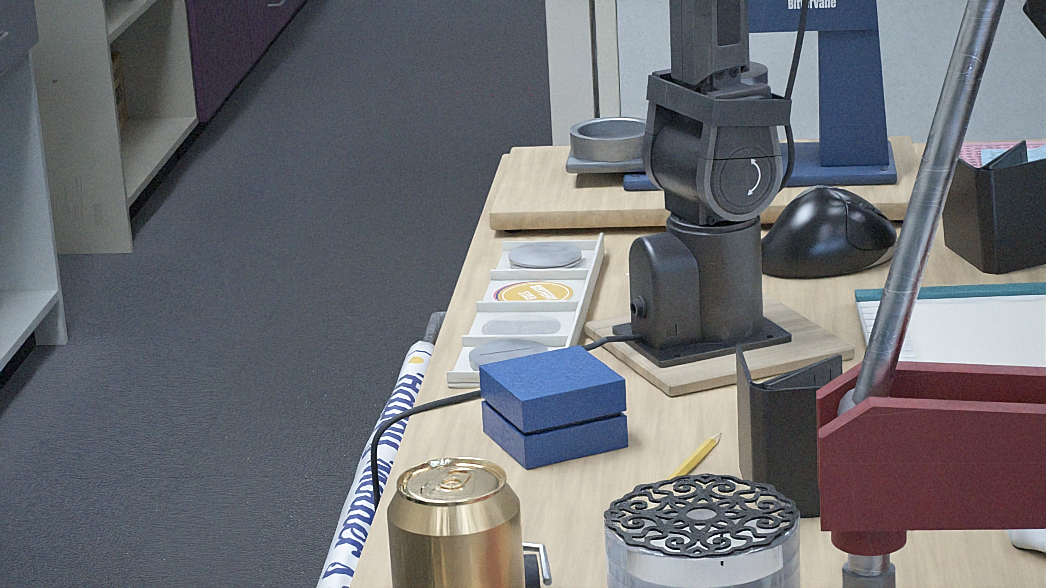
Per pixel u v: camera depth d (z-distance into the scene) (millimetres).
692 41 1558
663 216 1891
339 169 5373
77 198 4850
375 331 4355
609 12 3137
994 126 3135
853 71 1905
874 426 1030
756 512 1232
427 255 4755
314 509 3625
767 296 1715
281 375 4170
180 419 4002
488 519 1156
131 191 4915
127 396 4116
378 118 5773
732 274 1602
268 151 5548
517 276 1796
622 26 3136
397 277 4637
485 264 1849
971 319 1654
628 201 1909
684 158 1583
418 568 1161
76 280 4730
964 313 1666
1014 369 1069
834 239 1767
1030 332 1624
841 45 1899
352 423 3942
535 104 5815
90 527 3609
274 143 5611
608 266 1828
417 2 6989
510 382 1484
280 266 4741
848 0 1885
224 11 5673
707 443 1481
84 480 3780
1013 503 1036
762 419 1363
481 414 1559
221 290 4622
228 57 5705
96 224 4865
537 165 2020
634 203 1903
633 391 1583
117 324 4470
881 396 1049
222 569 3445
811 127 3158
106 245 4879
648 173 1630
